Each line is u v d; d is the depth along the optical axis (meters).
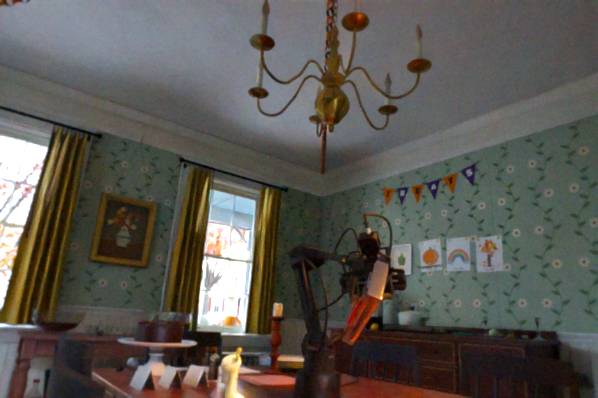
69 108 3.329
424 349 2.839
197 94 3.333
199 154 4.015
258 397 1.129
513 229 3.035
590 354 2.473
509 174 3.153
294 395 1.085
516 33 2.427
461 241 3.356
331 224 4.718
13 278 2.829
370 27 2.462
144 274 3.469
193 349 3.044
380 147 4.142
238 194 4.397
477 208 3.307
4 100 3.034
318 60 2.810
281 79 3.060
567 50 2.541
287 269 4.431
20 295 2.756
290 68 2.918
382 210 4.135
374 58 2.752
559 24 2.328
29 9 2.442
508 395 2.335
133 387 1.157
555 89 2.938
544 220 2.872
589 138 2.748
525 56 2.628
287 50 2.722
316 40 2.607
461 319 3.206
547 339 2.643
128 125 3.618
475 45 2.559
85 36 2.675
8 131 3.149
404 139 3.932
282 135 3.999
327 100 1.387
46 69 3.074
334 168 4.782
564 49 2.534
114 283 3.304
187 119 3.774
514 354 2.361
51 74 3.139
